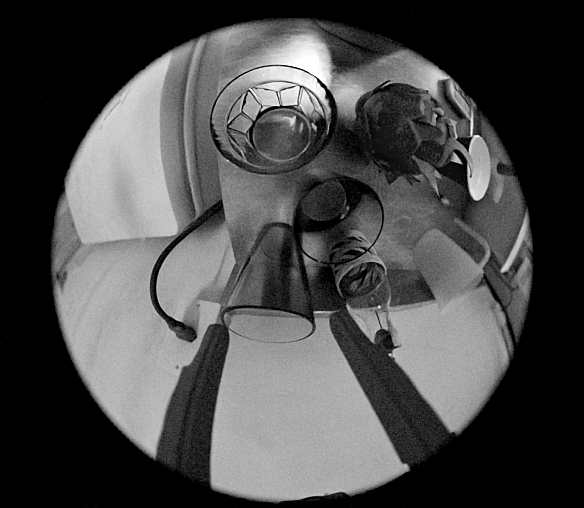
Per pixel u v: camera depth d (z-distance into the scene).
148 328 0.155
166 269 0.273
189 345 0.126
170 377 0.110
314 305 0.205
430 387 0.094
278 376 0.148
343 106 0.096
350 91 0.078
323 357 0.172
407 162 0.068
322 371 0.155
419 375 0.121
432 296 0.214
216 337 0.063
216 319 0.162
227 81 0.065
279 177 0.165
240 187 0.172
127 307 0.166
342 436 0.076
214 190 0.307
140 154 0.096
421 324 0.198
